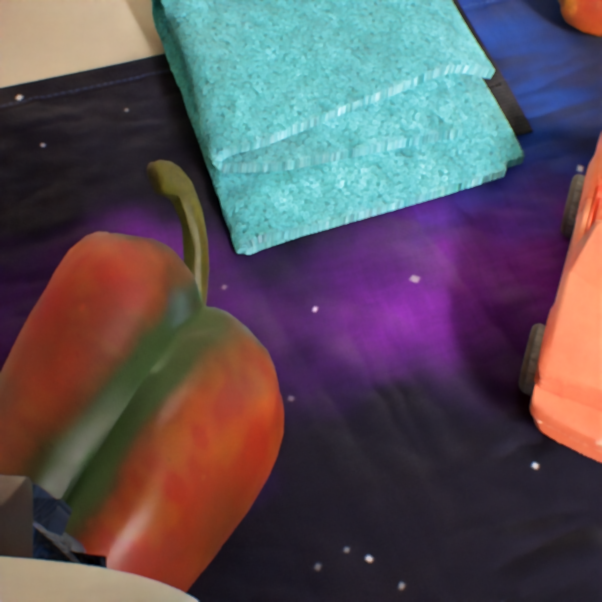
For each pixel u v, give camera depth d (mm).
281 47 435
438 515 331
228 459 277
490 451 345
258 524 328
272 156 405
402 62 430
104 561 174
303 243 398
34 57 461
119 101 443
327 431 349
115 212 406
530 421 352
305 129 413
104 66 456
